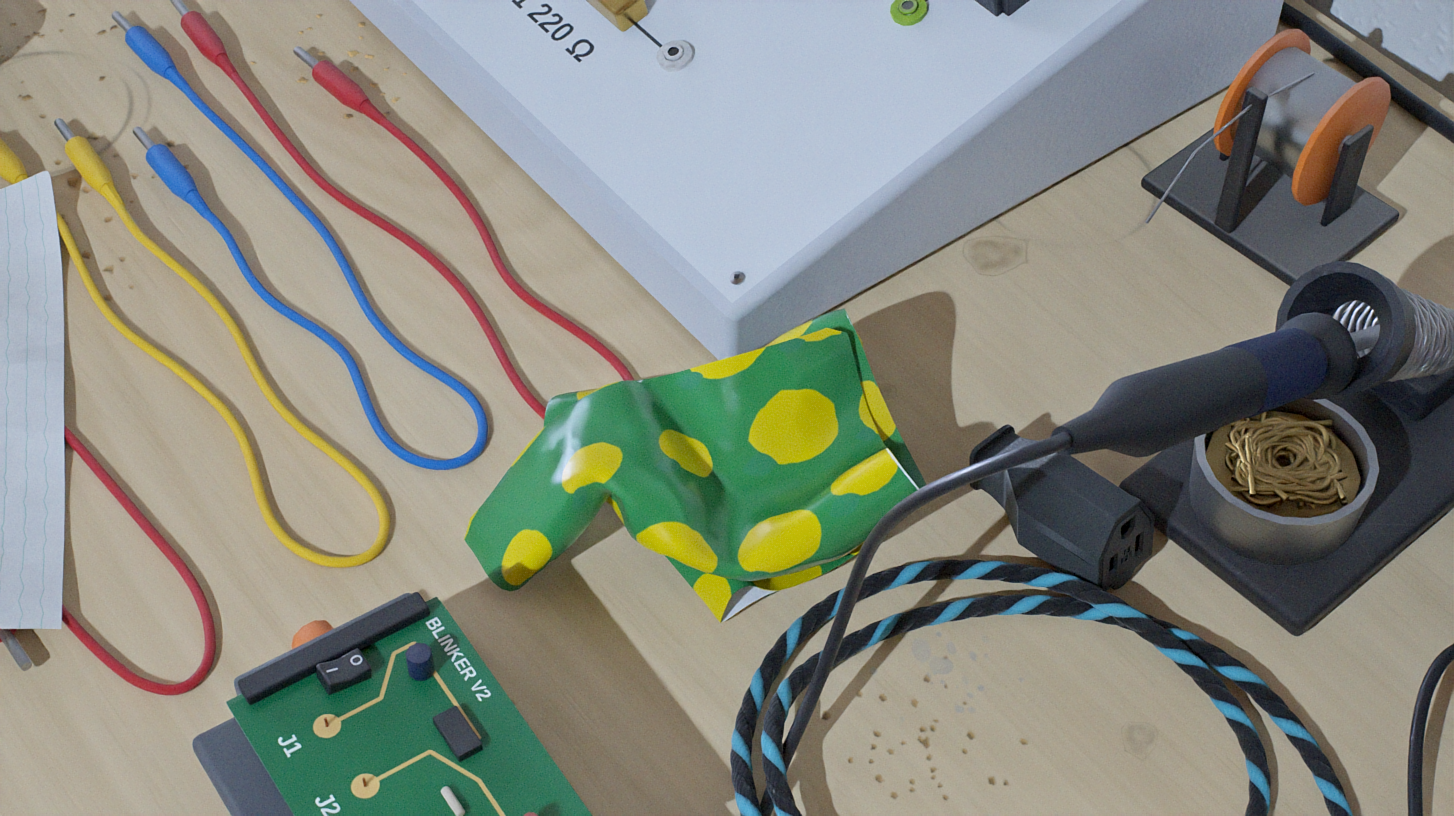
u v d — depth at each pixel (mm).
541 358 800
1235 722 693
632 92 836
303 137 878
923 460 770
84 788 680
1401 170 870
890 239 805
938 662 714
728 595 715
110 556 739
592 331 809
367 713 643
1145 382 605
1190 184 852
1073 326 813
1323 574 724
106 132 879
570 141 829
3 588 719
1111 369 799
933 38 820
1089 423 588
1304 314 683
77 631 715
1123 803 680
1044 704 704
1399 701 705
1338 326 676
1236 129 827
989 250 839
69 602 727
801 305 795
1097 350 805
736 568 705
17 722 696
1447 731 698
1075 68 812
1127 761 690
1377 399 774
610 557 741
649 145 820
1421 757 677
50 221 836
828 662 671
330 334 803
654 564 739
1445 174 869
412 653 645
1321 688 708
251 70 904
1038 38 810
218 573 735
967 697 705
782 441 729
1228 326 814
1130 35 821
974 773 686
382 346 803
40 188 844
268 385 786
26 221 839
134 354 800
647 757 689
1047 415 784
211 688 705
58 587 724
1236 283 828
